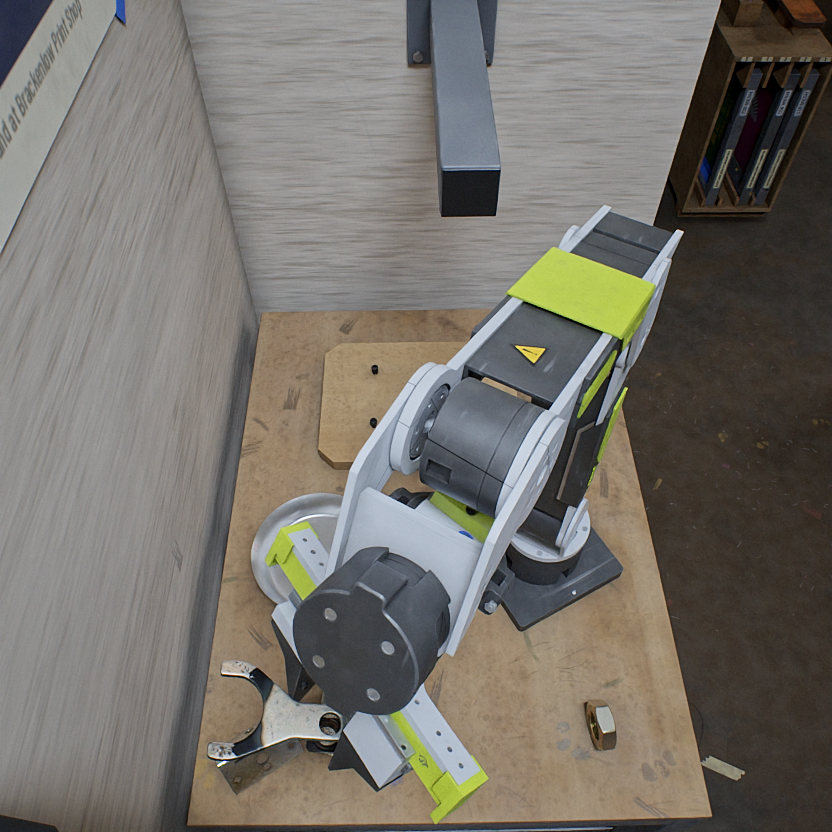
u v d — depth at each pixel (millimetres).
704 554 1958
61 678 517
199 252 881
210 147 935
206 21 829
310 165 982
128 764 635
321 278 1143
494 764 739
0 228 444
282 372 1048
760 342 2407
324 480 941
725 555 1955
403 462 349
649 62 873
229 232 1031
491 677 792
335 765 456
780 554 1955
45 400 502
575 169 992
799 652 1798
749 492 2070
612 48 860
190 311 842
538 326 407
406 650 299
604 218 527
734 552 1960
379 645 305
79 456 553
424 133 947
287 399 1019
